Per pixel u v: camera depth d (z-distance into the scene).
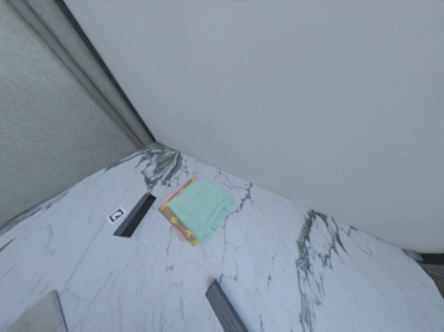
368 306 0.210
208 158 0.503
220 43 0.185
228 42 0.178
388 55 0.113
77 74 0.628
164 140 0.634
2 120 0.526
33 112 0.589
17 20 0.466
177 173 0.500
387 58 0.114
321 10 0.116
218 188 0.408
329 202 0.302
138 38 0.259
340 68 0.137
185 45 0.216
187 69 0.251
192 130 0.413
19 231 0.326
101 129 0.852
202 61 0.221
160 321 0.205
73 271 0.259
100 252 0.287
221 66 0.209
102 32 0.305
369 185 0.215
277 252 0.280
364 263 0.258
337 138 0.191
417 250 0.254
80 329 0.198
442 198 0.166
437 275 0.371
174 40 0.220
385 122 0.147
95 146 0.860
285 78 0.173
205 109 0.307
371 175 0.201
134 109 0.541
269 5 0.132
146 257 0.278
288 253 0.278
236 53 0.183
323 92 0.161
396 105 0.132
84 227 0.334
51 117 0.644
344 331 0.190
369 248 0.279
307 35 0.133
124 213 0.365
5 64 0.483
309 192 0.317
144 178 0.482
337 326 0.195
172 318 0.208
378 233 0.284
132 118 0.997
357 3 0.103
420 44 0.099
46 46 0.547
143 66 0.316
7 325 0.199
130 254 0.283
